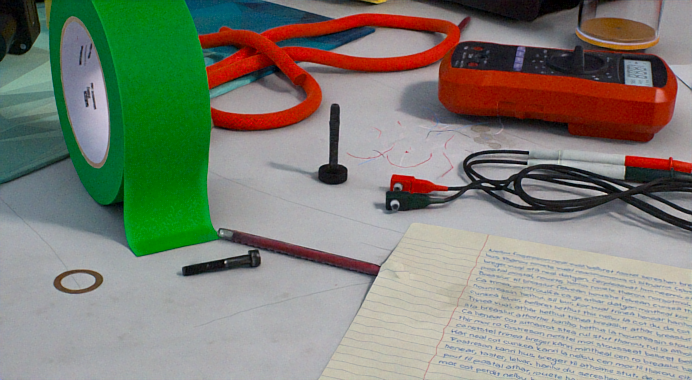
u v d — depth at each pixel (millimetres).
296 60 869
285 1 1043
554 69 791
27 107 793
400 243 644
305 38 944
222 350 547
